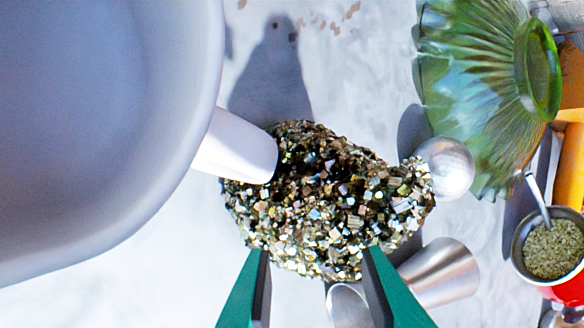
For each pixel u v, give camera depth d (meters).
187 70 0.085
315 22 0.220
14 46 0.089
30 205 0.083
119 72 0.124
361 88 0.243
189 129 0.071
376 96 0.253
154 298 0.121
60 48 0.103
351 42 0.241
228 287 0.152
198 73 0.079
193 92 0.078
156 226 0.132
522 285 0.385
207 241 0.150
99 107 0.116
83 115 0.109
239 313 0.064
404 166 0.131
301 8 0.213
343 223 0.125
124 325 0.106
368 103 0.246
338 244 0.124
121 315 0.107
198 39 0.081
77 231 0.053
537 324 0.408
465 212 0.316
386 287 0.082
